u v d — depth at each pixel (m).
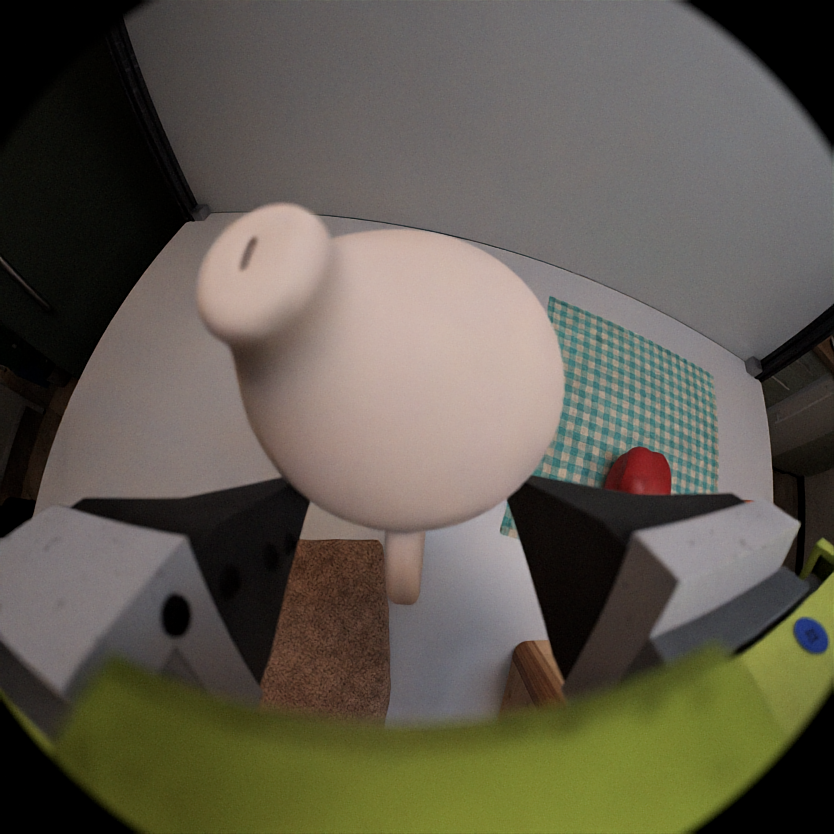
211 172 0.402
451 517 0.062
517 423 0.059
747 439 0.362
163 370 0.373
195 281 0.430
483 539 0.316
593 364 0.390
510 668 0.264
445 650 0.275
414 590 0.088
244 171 0.402
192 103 0.260
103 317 0.633
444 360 0.052
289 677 0.217
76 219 0.411
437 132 0.305
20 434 1.175
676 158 0.212
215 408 0.356
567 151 0.275
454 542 0.314
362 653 0.253
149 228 0.676
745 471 0.342
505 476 0.061
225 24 0.143
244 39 0.174
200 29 0.139
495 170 0.336
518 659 0.255
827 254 0.150
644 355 0.401
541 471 0.340
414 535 0.083
